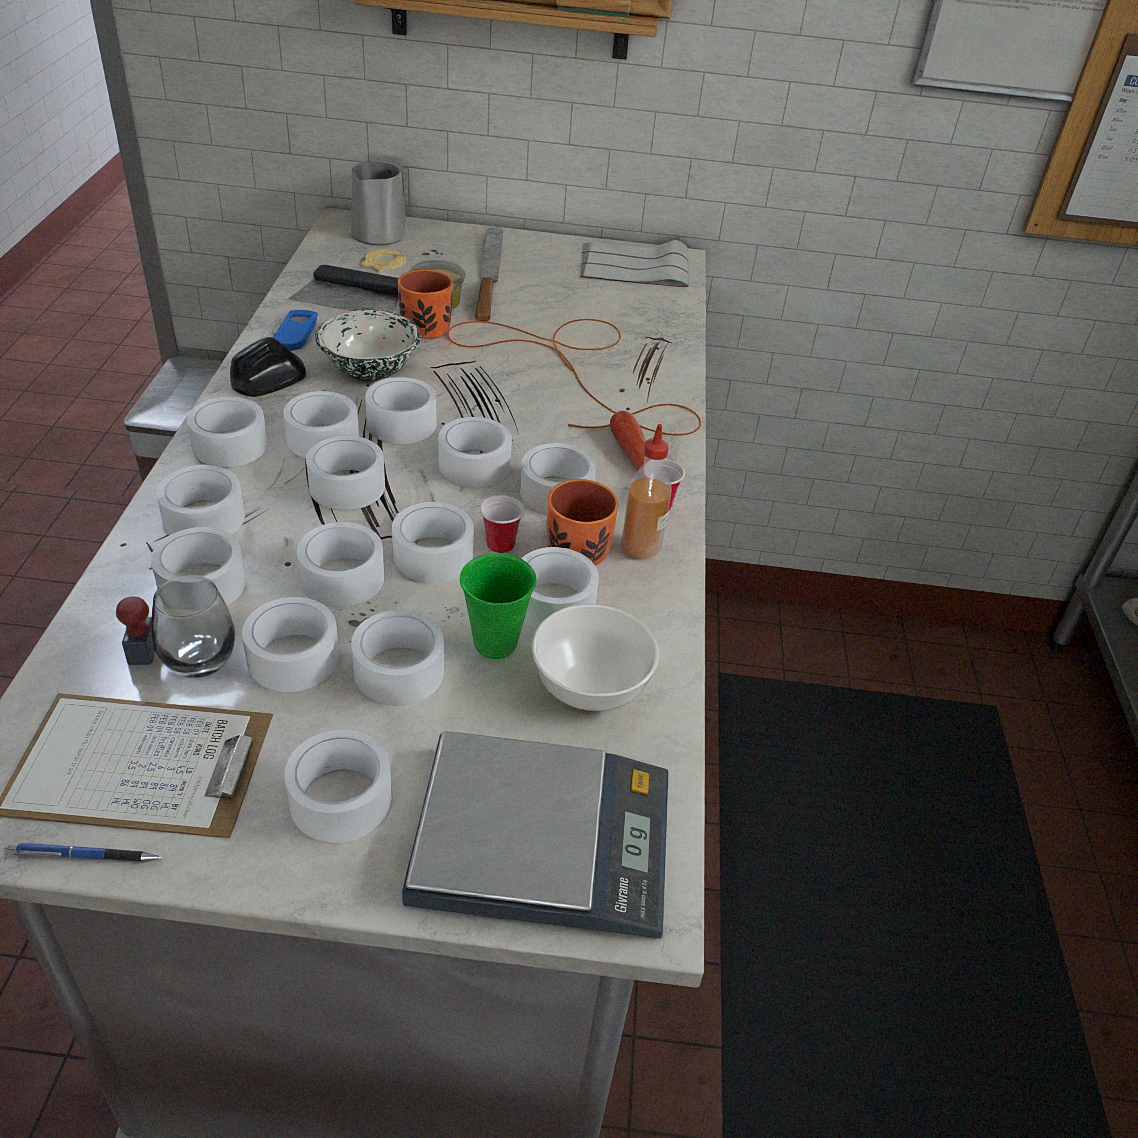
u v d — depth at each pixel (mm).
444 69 1948
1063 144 1914
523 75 1942
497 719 1177
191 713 1146
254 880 1009
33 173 3626
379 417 1522
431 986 1148
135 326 3451
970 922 2054
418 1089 1318
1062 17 1797
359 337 1711
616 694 1136
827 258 2111
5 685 2315
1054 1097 1815
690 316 1894
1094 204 1971
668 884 1039
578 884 991
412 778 1110
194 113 2043
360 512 1424
